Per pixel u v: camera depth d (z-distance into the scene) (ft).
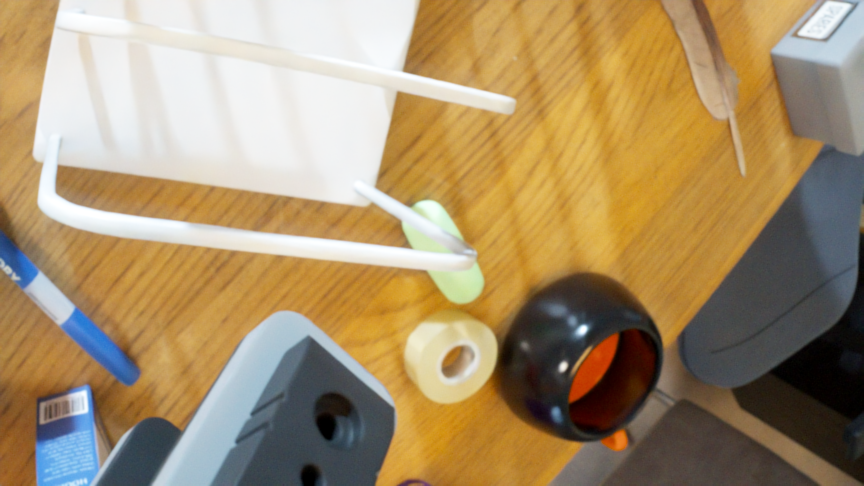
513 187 1.429
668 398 4.556
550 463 1.760
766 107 1.739
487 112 1.345
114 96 0.967
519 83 1.358
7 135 0.954
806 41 1.625
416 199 1.332
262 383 0.257
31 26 0.921
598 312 1.416
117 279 1.110
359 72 0.674
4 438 1.085
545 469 1.759
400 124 1.267
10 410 1.078
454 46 1.267
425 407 1.504
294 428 0.228
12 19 0.903
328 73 0.661
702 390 6.247
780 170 1.849
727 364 3.645
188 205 1.132
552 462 1.763
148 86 0.987
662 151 1.599
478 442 1.613
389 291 1.369
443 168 1.338
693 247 1.759
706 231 1.765
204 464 0.222
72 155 0.963
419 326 1.421
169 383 1.211
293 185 1.147
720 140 1.686
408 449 1.520
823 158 3.517
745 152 1.748
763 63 1.683
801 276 3.770
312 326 0.289
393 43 1.151
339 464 0.234
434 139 1.310
